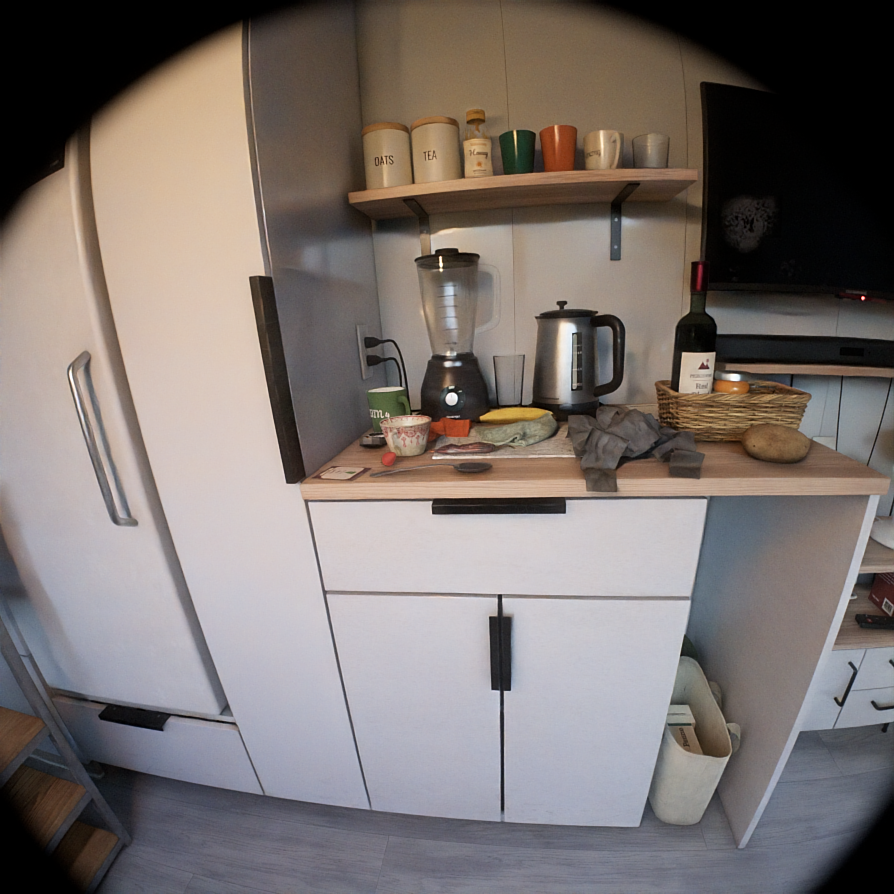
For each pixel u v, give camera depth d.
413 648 0.830
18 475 0.799
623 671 0.790
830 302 0.998
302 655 0.874
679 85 0.869
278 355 0.655
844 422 1.100
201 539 0.800
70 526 0.826
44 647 0.987
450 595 0.782
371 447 0.904
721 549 1.157
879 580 1.115
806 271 0.861
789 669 0.824
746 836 0.934
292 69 0.637
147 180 0.577
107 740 1.107
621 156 0.868
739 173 0.811
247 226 0.590
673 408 0.798
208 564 0.820
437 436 0.923
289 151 0.656
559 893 0.923
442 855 1.026
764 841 0.958
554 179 0.830
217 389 0.687
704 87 0.754
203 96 0.525
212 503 0.768
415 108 0.966
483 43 0.891
